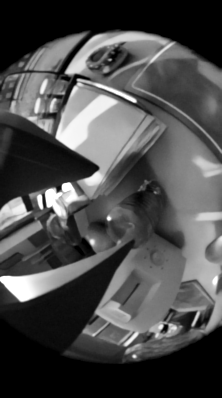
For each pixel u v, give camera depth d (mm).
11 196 56
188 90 62
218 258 106
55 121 184
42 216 502
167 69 54
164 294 92
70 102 130
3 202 55
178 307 251
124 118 100
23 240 968
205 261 139
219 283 55
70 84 118
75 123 144
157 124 104
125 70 89
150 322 62
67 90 129
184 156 118
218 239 111
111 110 103
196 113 76
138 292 111
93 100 108
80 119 135
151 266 129
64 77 122
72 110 136
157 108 108
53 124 197
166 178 148
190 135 100
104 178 156
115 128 112
